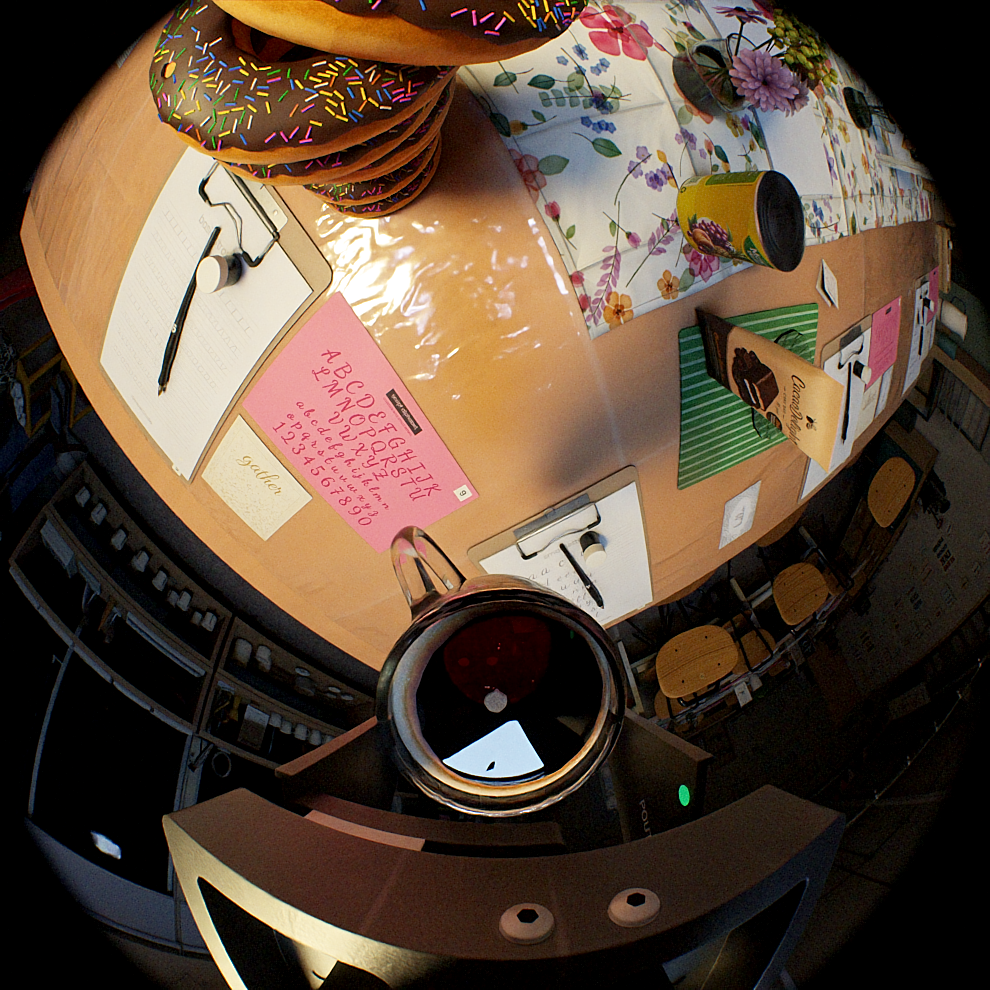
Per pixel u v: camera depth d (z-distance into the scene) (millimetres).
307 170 60
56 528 490
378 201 150
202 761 1014
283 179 60
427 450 310
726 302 220
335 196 123
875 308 151
